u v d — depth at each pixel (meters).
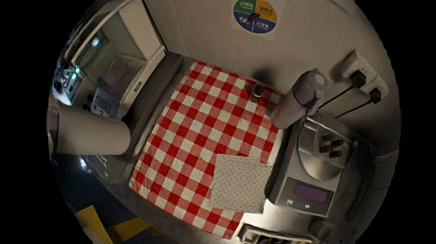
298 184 0.333
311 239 0.311
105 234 0.300
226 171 0.409
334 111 0.480
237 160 0.421
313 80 0.228
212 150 0.433
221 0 0.292
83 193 1.074
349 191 0.373
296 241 0.331
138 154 0.429
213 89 0.494
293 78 0.455
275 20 0.288
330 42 0.258
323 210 0.304
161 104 0.481
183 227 0.362
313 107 0.239
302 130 0.363
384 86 0.192
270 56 0.418
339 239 0.304
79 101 0.406
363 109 0.361
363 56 0.212
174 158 0.425
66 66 0.591
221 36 0.424
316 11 0.207
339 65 0.299
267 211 0.377
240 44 0.426
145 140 0.444
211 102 0.479
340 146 0.338
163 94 0.492
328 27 0.225
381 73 0.194
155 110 0.475
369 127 0.405
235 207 0.374
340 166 0.322
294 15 0.251
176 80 0.508
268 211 0.377
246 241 0.325
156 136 0.447
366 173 0.361
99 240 0.263
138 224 0.679
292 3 0.223
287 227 0.356
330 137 0.312
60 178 0.791
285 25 0.291
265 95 0.486
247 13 0.303
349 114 0.436
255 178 0.403
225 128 0.453
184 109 0.472
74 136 0.111
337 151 0.303
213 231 0.358
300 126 0.382
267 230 0.357
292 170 0.346
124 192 0.388
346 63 0.265
